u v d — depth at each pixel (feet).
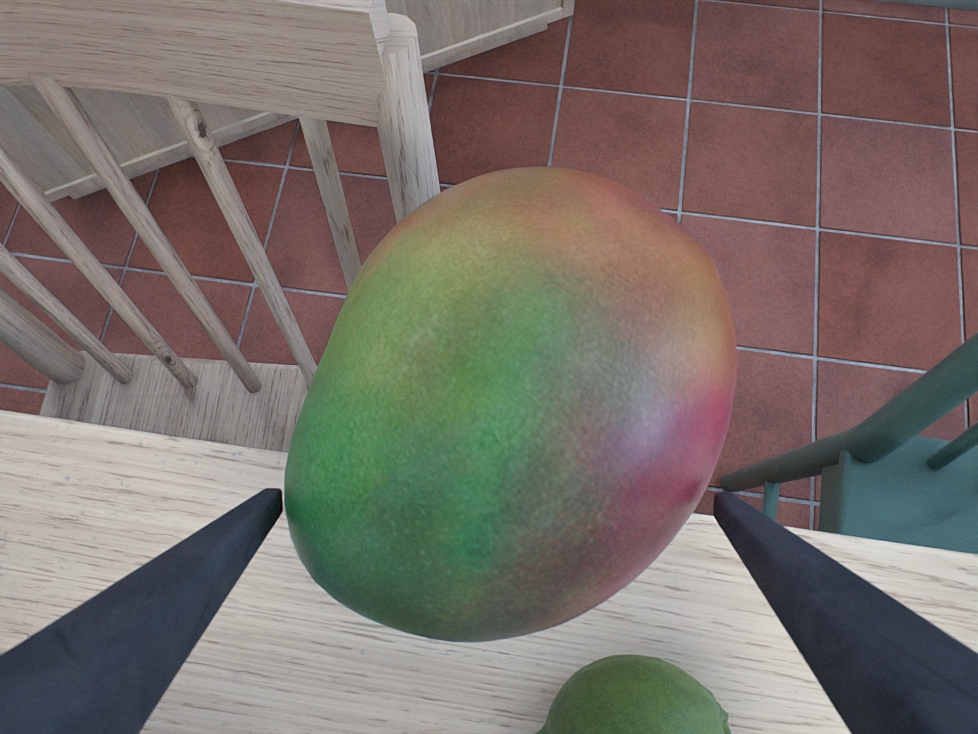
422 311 0.486
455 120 4.301
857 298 3.874
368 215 4.127
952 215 4.004
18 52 1.164
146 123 3.581
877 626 0.345
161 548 1.100
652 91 4.316
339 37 1.007
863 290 3.887
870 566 1.057
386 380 0.477
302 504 0.500
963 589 1.042
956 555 1.058
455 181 4.175
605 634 1.041
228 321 3.958
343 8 0.955
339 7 0.956
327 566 0.495
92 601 0.366
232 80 1.146
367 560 0.475
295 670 1.041
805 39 4.395
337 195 1.413
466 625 0.482
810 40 4.391
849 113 4.225
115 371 2.212
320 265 4.042
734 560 1.066
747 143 4.186
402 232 0.566
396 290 0.508
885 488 2.103
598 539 0.468
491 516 0.447
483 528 0.448
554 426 0.449
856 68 4.319
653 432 0.473
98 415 2.253
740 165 4.144
